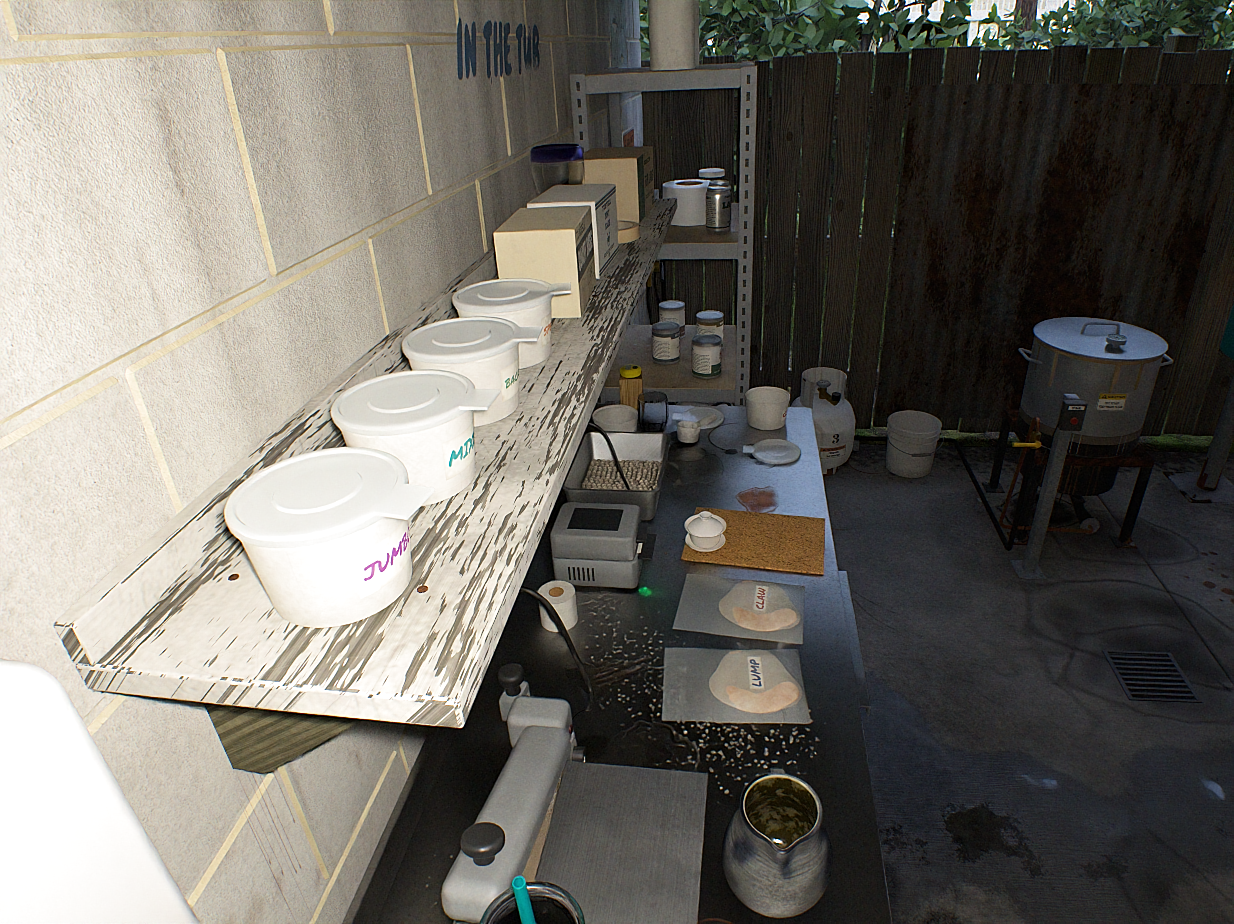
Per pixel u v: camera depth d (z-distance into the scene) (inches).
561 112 70.15
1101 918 66.71
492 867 29.04
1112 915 66.86
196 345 23.62
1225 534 116.69
